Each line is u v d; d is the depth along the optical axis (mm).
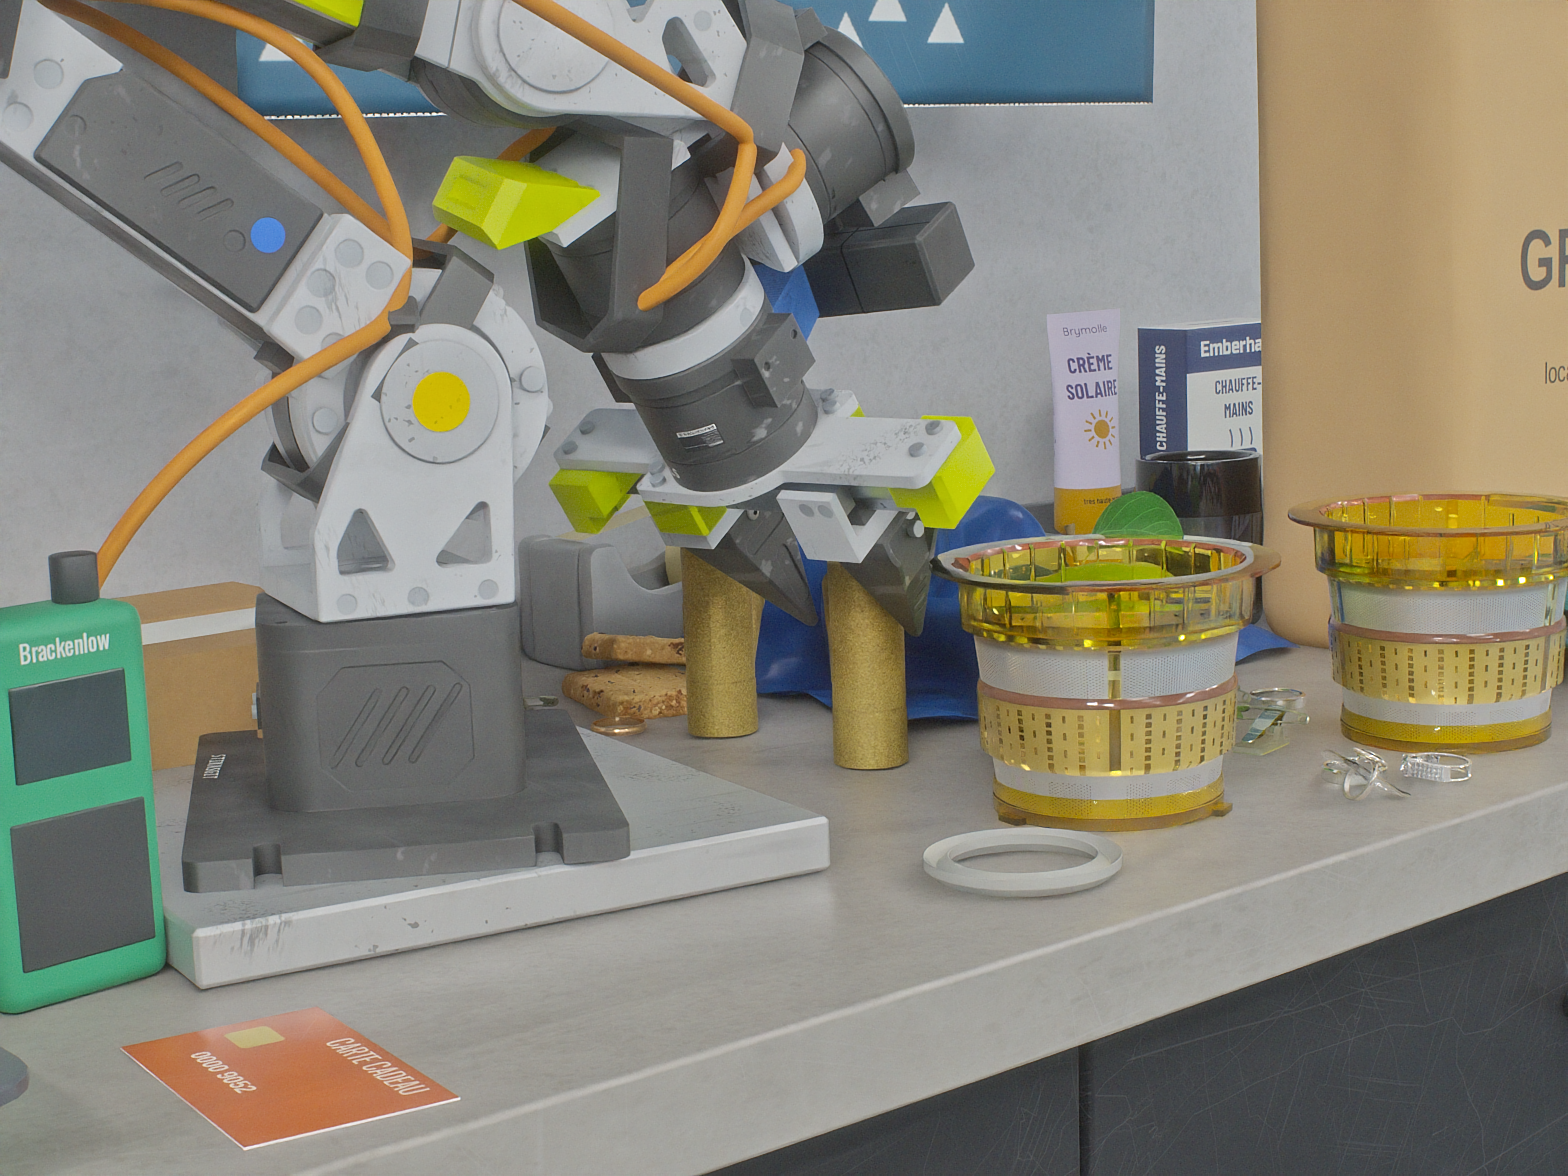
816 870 790
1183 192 1454
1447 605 898
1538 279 1083
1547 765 893
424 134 1135
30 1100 612
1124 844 812
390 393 765
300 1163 568
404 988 692
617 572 1121
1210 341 1369
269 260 754
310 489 774
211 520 1086
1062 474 1275
